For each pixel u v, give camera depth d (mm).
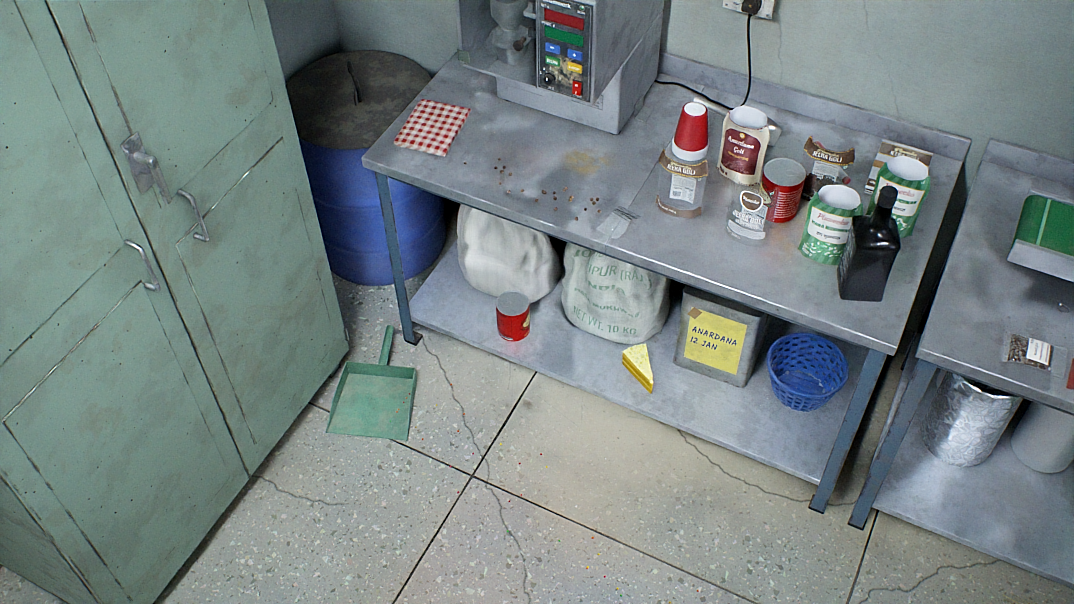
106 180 1795
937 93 2296
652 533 2566
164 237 1987
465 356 2931
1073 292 2085
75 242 1774
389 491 2656
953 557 2510
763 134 2217
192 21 1850
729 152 2285
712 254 2196
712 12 2422
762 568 2501
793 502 2614
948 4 2143
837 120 2448
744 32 2420
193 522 2425
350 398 2842
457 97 2550
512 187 2340
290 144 2264
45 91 1606
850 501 2613
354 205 2830
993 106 2254
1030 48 2126
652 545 2545
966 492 2478
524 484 2661
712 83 2543
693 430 2607
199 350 2218
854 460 2690
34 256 1701
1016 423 2601
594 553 2534
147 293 1998
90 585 2152
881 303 2101
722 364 2653
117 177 1817
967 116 2300
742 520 2584
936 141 2362
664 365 2737
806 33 2345
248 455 2556
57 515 1980
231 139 2066
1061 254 2006
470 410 2812
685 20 2473
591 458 2707
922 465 2528
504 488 2655
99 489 2064
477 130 2469
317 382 2755
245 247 2237
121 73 1738
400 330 2996
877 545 2534
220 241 2148
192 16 1845
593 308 2717
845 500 2615
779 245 2209
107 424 2018
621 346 2780
